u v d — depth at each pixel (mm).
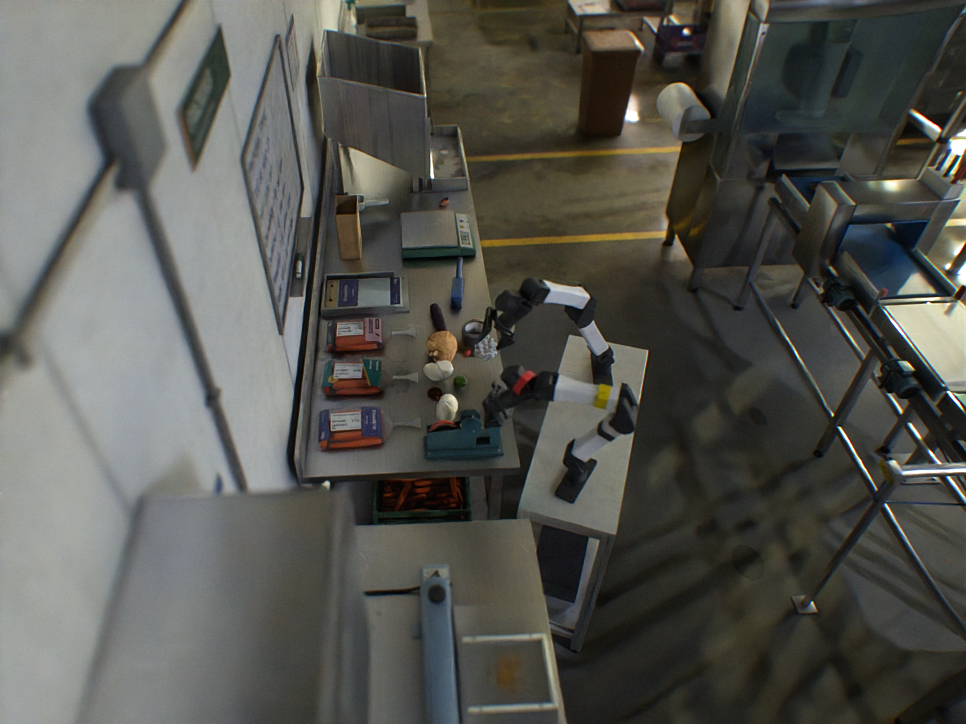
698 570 3054
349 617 1037
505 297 2261
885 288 3031
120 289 1061
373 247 3332
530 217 5092
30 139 816
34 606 777
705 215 4050
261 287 2074
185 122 1402
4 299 750
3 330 732
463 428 2344
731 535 3170
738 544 3136
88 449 932
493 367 2720
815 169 3885
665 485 3380
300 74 3133
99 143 1008
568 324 4242
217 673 891
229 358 1672
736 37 3534
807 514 3228
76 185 931
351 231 3161
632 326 4205
